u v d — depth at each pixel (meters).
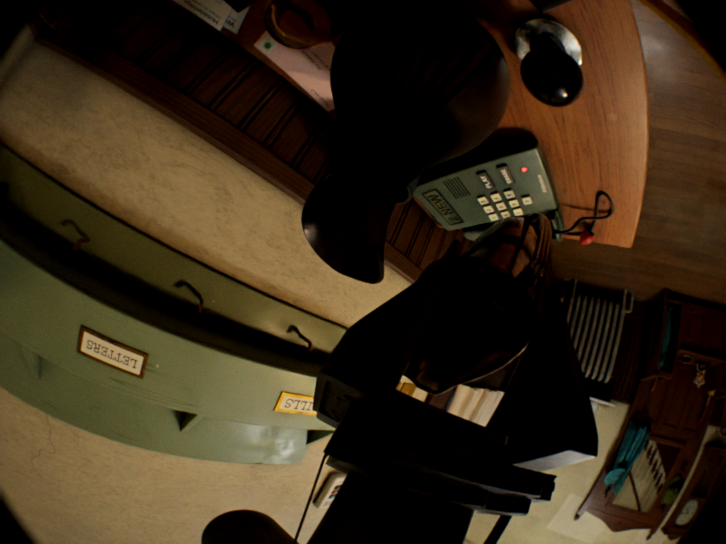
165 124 0.241
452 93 0.144
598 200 0.248
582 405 0.066
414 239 0.576
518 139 0.255
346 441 0.063
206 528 0.083
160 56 0.192
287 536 0.089
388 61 0.130
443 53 0.120
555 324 0.098
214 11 0.177
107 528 0.163
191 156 0.278
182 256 0.289
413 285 0.091
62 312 0.136
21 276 0.096
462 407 0.904
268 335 0.387
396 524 0.055
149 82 0.194
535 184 0.279
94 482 0.181
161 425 0.279
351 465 0.061
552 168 0.263
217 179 0.310
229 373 0.270
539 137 0.232
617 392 1.282
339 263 0.200
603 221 0.278
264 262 0.378
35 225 0.135
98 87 0.153
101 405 0.214
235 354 0.277
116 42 0.134
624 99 0.113
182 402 0.233
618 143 0.160
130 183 0.231
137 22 0.139
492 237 0.138
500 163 0.273
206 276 0.314
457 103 0.141
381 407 0.070
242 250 0.353
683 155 0.354
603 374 1.319
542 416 0.078
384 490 0.066
